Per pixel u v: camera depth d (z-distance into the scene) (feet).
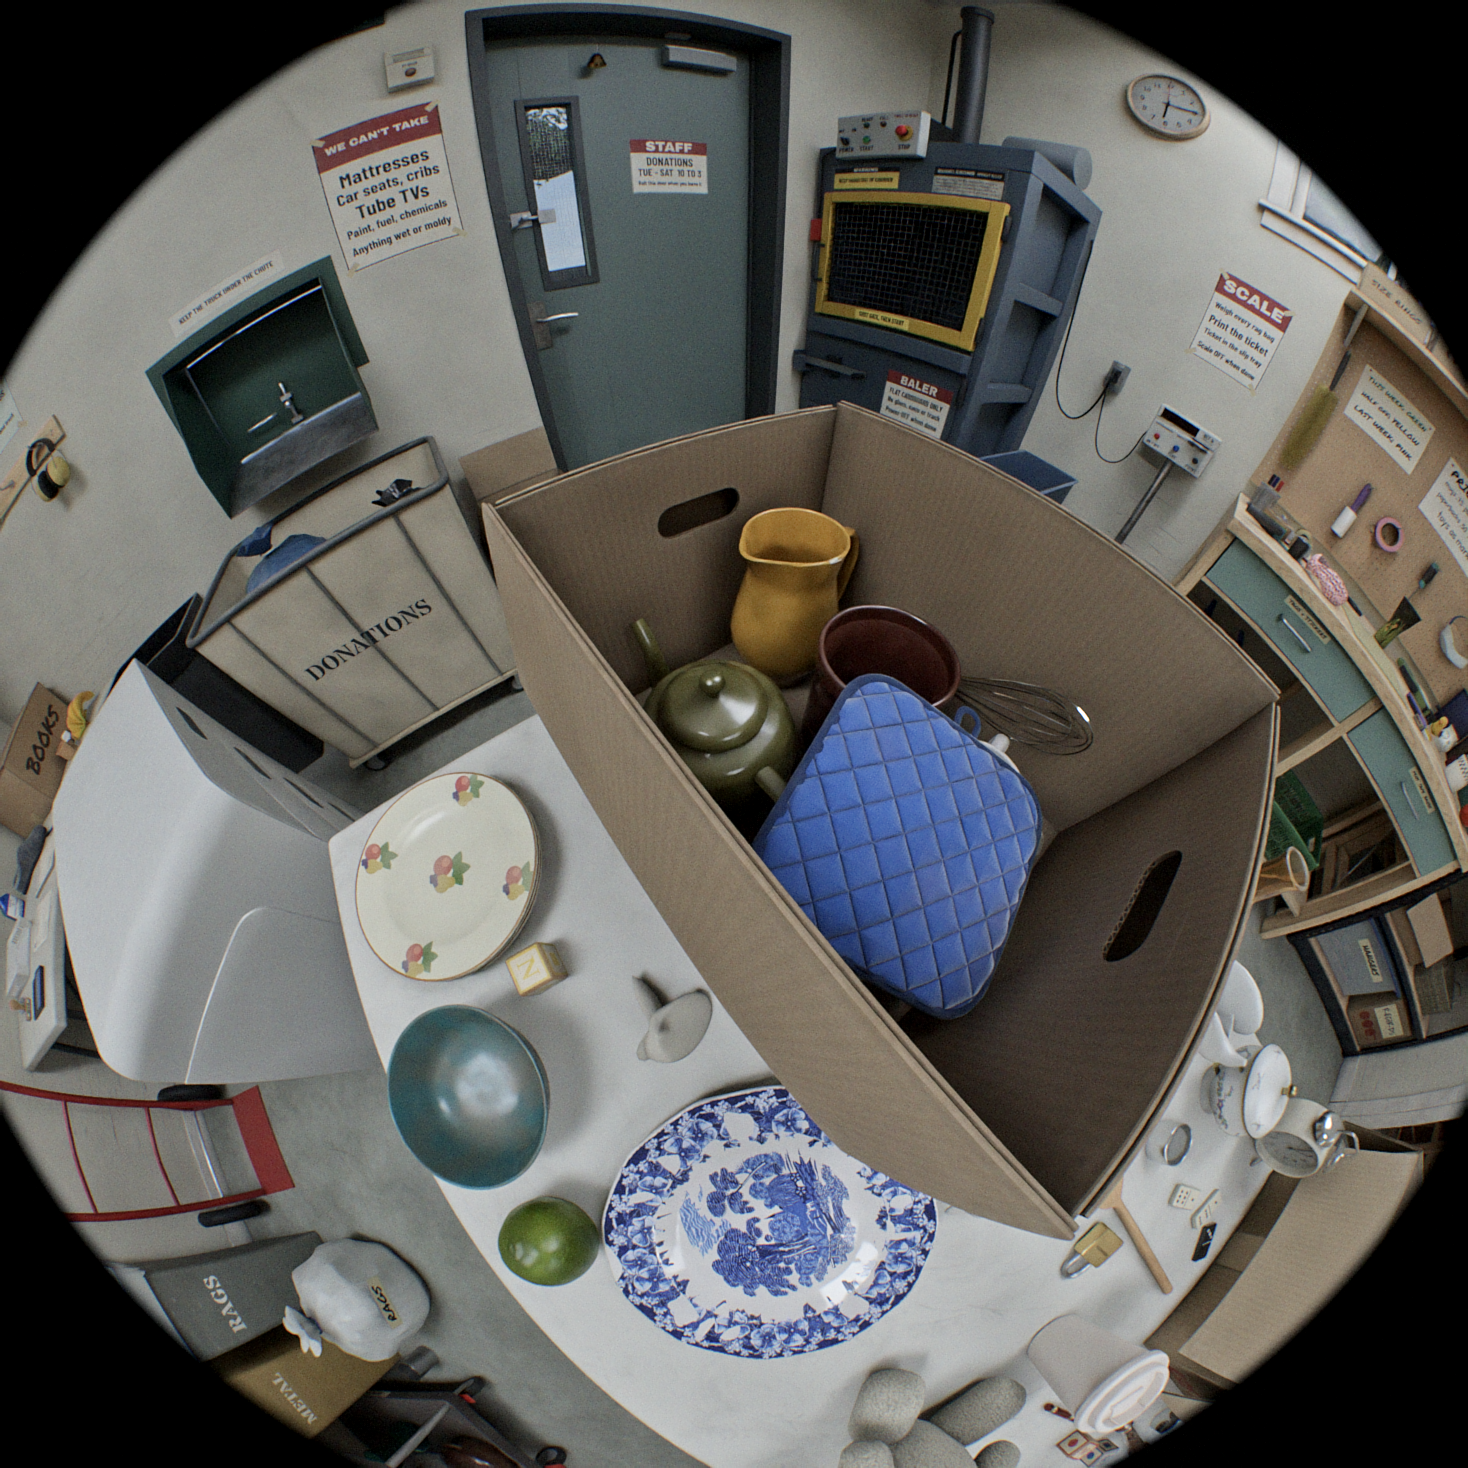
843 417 1.022
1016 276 2.210
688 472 0.930
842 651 1.199
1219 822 0.460
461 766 1.343
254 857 0.972
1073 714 0.955
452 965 0.918
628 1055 0.916
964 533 0.956
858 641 1.183
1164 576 3.899
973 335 2.830
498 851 1.121
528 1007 0.966
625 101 1.312
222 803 0.849
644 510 0.944
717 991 0.673
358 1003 1.484
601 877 1.157
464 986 0.981
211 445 1.743
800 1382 0.383
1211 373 1.998
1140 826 0.723
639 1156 0.730
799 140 2.004
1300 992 2.244
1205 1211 0.414
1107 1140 0.231
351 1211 1.686
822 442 1.090
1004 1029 0.565
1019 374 3.697
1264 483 1.927
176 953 0.644
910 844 0.773
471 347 2.750
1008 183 1.421
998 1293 0.489
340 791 3.876
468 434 3.419
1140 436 3.206
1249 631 3.132
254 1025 0.914
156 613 2.097
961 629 1.141
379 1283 1.094
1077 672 0.888
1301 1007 2.139
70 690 1.421
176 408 1.166
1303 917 2.221
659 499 0.944
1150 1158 0.610
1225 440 2.329
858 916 0.713
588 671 0.484
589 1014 0.966
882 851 0.758
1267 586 1.907
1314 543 1.926
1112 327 2.593
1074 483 4.098
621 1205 0.663
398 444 3.035
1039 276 2.461
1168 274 1.586
